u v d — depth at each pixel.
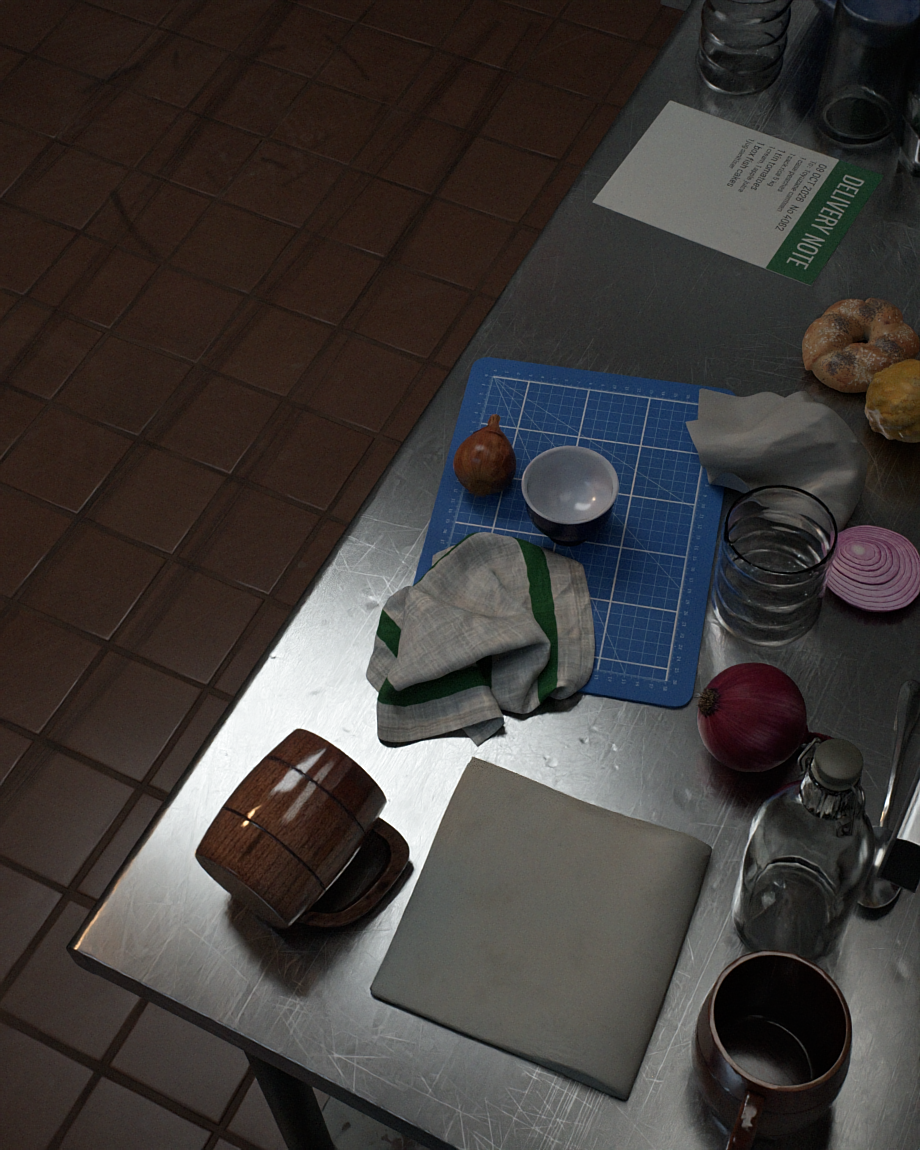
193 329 2.603
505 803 1.135
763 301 1.389
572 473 1.253
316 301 2.626
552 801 1.134
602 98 2.863
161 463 2.457
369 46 2.960
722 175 1.472
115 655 2.273
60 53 2.974
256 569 2.344
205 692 2.237
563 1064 1.029
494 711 1.165
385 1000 1.068
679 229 1.438
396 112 2.863
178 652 2.271
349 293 2.633
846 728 1.164
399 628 1.209
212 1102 1.932
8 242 2.720
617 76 2.892
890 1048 1.040
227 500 2.414
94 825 2.133
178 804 1.150
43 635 2.296
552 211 2.716
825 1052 1.006
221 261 2.682
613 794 1.142
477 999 1.061
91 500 2.425
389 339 2.576
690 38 1.575
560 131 2.820
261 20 3.009
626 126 1.513
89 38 2.994
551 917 1.089
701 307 1.388
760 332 1.370
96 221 2.741
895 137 1.490
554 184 2.750
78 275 2.674
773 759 1.103
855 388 1.319
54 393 2.539
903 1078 1.030
